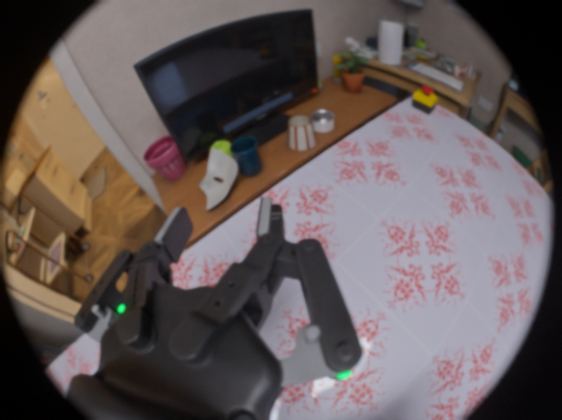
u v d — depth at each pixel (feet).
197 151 2.027
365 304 0.866
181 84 1.449
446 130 1.436
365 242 1.038
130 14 1.003
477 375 0.456
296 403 0.659
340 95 2.729
